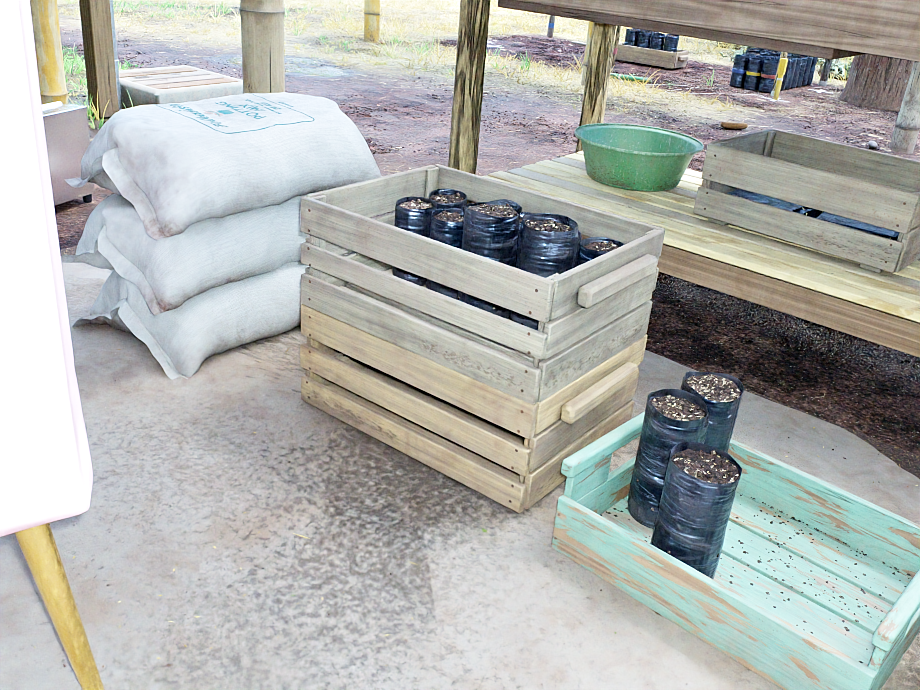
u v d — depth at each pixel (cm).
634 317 134.2
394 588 110.6
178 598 106.3
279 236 163.8
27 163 65.1
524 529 123.7
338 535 119.4
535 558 118.2
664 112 423.0
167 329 155.5
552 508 128.6
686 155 194.4
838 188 161.0
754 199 176.6
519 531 123.2
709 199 179.6
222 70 435.3
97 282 189.7
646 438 120.1
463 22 184.0
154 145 143.5
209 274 153.3
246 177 149.2
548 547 120.5
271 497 125.9
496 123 369.5
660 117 409.9
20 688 92.3
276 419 145.0
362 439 141.5
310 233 134.8
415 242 121.7
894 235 169.5
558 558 118.5
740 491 134.2
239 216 157.8
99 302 169.7
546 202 144.4
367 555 116.1
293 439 139.9
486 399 122.2
